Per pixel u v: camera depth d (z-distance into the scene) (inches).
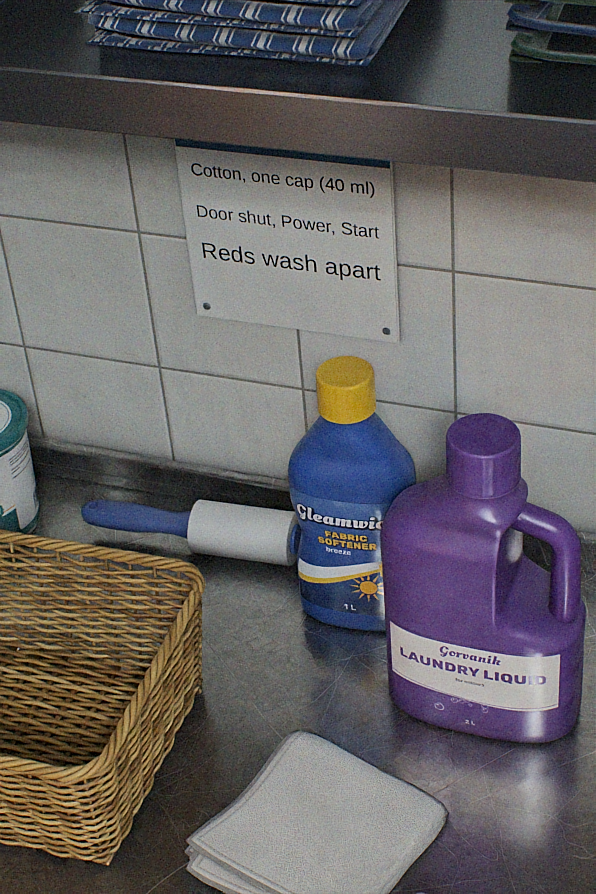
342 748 52.02
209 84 38.45
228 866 48.41
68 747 52.83
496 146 36.69
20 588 55.56
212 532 59.28
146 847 49.68
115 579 53.98
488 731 51.93
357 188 52.53
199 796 51.18
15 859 49.66
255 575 59.54
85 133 55.24
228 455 62.10
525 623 49.32
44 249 59.05
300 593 57.24
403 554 48.76
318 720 53.46
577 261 51.49
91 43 40.89
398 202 52.51
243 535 58.96
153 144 54.52
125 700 54.52
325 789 50.55
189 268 57.21
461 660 50.34
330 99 37.47
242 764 52.14
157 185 55.50
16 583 55.61
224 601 58.51
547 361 54.24
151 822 50.46
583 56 37.49
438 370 56.08
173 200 55.65
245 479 61.74
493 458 46.10
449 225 52.36
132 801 49.80
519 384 55.22
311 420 59.53
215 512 59.51
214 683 55.18
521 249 51.95
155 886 48.47
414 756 51.91
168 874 48.79
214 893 48.11
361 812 49.67
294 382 58.71
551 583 49.26
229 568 59.96
